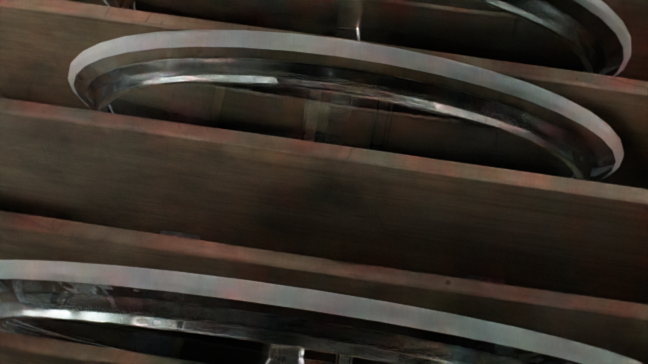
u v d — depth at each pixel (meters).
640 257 0.756
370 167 0.703
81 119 0.706
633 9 0.756
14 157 0.758
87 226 0.684
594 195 0.695
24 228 0.684
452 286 0.675
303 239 0.804
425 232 0.768
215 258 0.680
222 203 0.773
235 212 0.782
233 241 0.823
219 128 0.706
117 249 0.689
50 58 0.778
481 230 0.754
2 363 0.686
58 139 0.728
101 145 0.727
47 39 0.758
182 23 0.728
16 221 0.684
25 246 0.706
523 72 0.720
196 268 0.697
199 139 0.704
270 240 0.813
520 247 0.768
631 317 0.671
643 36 0.779
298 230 0.793
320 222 0.777
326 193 0.740
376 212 0.753
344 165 0.705
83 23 0.736
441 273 0.820
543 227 0.738
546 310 0.678
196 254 0.680
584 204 0.705
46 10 0.730
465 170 0.698
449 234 0.766
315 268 0.677
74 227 0.684
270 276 0.692
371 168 0.704
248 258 0.679
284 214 0.774
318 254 0.822
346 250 0.810
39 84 0.809
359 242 0.795
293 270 0.679
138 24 0.729
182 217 0.801
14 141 0.739
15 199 0.814
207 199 0.771
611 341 0.705
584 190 0.695
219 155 0.716
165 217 0.805
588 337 0.705
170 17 0.729
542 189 0.697
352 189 0.730
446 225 0.755
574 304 0.672
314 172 0.718
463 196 0.718
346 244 0.801
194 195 0.769
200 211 0.789
